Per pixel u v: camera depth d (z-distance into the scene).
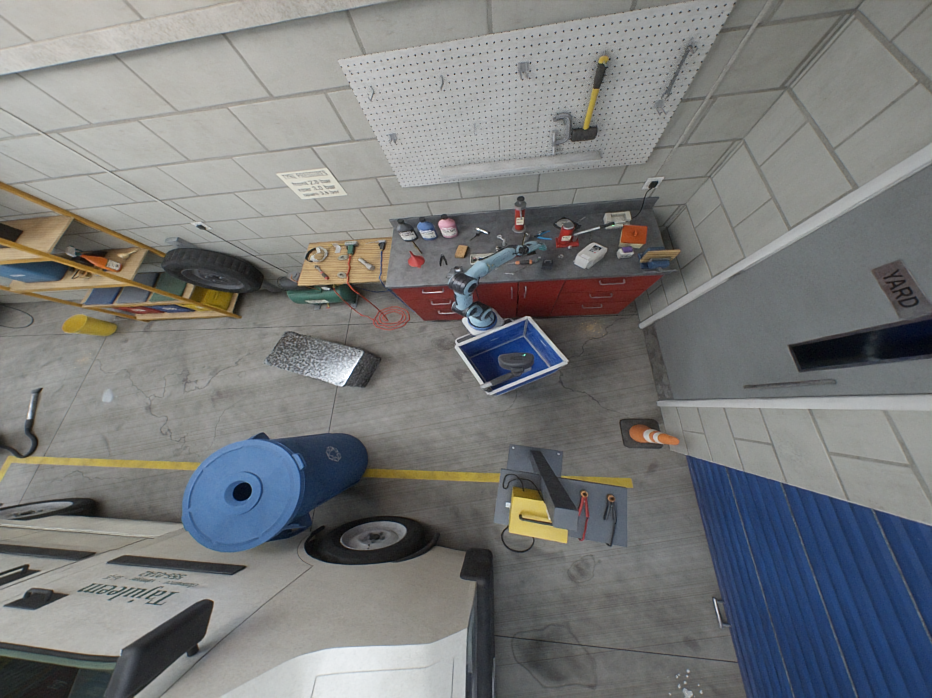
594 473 2.034
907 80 0.778
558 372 2.333
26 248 1.655
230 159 1.433
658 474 1.981
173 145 1.356
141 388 2.813
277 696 0.852
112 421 2.716
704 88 1.102
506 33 0.926
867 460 0.901
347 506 2.167
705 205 1.568
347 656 0.942
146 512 2.351
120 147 1.368
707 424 1.628
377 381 2.513
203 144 1.350
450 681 0.985
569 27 0.910
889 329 0.832
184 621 0.871
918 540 0.890
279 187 1.619
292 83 1.090
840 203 0.930
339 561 1.505
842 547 1.091
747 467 1.362
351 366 2.224
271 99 1.149
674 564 1.792
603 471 2.031
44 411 2.863
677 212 1.815
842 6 0.873
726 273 1.421
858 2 0.865
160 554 1.508
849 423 0.944
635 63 1.006
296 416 2.490
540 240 1.781
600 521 1.285
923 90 0.749
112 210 1.818
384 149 1.351
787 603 1.316
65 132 1.293
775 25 0.918
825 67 0.969
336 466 1.845
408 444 2.277
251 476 1.499
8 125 1.261
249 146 1.360
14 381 3.061
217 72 1.055
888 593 0.963
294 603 1.136
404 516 2.091
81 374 2.977
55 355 3.122
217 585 1.246
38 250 1.697
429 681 0.957
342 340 2.715
